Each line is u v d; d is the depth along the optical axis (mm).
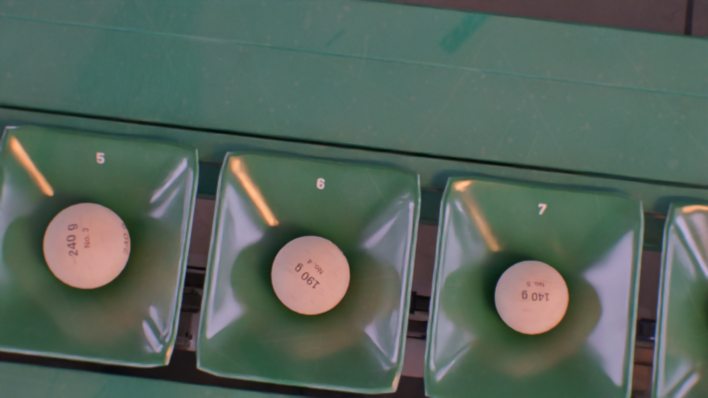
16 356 1138
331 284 998
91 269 995
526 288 998
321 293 997
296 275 994
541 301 996
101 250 994
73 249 990
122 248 1008
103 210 1011
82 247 990
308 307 1003
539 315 998
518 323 1006
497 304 1016
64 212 1008
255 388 1135
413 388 1136
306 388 1088
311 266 994
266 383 1114
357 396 1135
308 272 993
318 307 1005
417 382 1137
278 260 1009
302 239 1012
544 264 1017
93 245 992
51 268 1009
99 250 993
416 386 1136
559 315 1007
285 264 1000
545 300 996
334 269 1000
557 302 1001
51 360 1138
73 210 1006
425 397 1135
